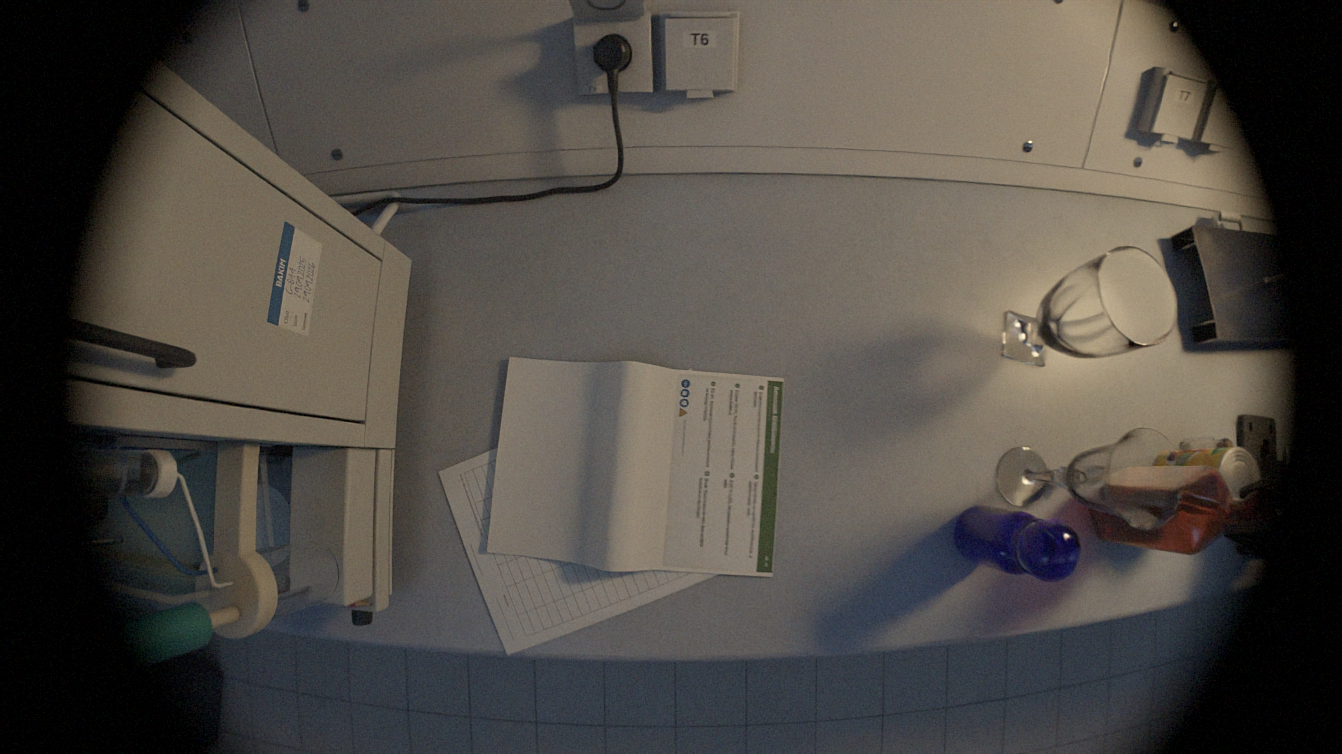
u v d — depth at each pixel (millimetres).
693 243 550
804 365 527
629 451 485
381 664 1294
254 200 290
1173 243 547
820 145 540
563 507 498
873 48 480
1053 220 555
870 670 1288
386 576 449
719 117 525
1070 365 525
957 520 498
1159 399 517
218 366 267
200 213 247
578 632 483
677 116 524
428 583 491
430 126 523
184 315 240
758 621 484
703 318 536
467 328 536
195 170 239
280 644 1298
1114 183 549
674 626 484
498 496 500
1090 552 489
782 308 537
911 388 522
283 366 326
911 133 529
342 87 492
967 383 522
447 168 552
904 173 557
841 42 478
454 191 564
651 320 536
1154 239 552
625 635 483
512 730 1265
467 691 1284
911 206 557
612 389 500
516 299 541
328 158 536
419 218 559
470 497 504
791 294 540
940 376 524
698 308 538
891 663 1290
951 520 498
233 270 277
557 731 1266
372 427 441
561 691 1285
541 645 481
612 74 466
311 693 1274
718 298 539
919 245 549
